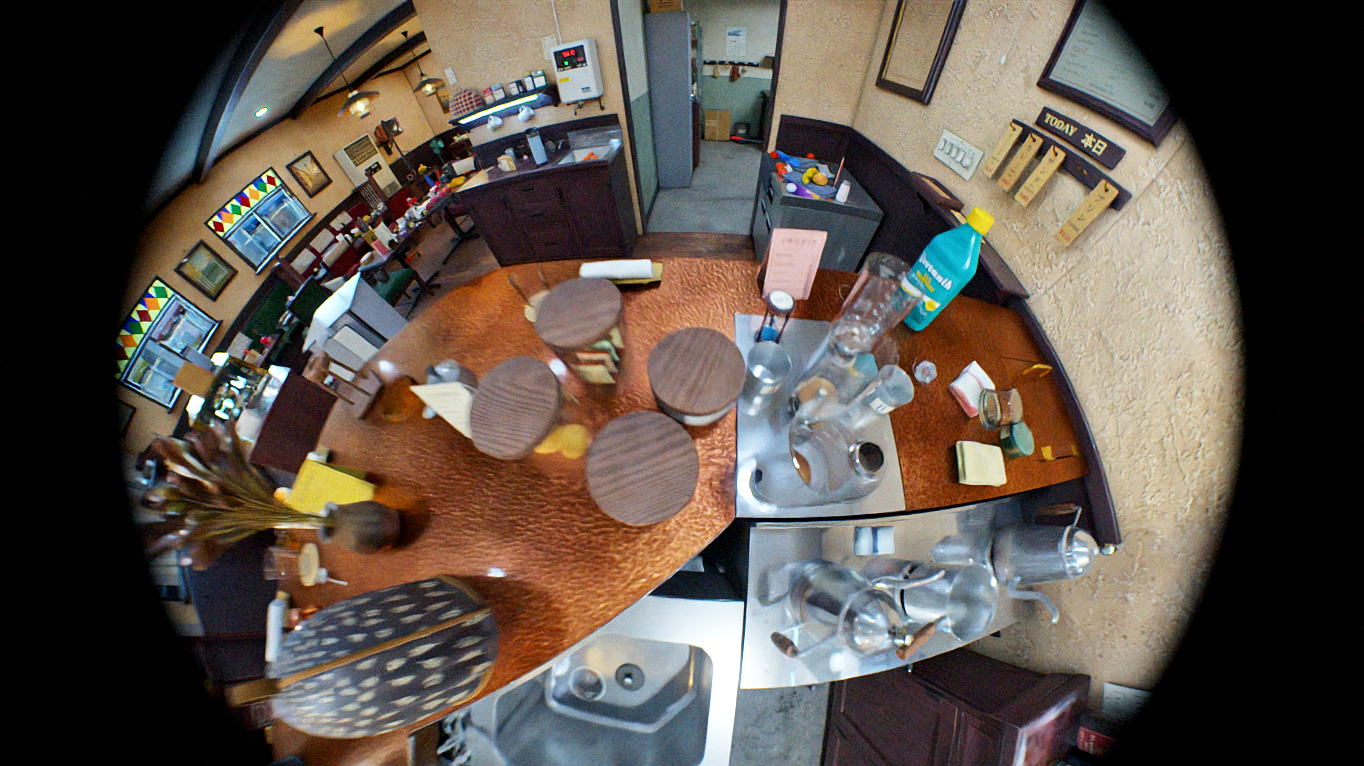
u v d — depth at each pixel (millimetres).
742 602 419
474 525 309
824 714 697
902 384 343
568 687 483
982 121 440
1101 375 251
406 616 163
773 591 439
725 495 329
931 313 393
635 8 1088
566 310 293
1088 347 284
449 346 470
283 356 1549
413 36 1293
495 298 528
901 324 453
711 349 307
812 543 479
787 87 1151
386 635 129
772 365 398
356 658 90
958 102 498
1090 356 280
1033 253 411
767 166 1389
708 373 292
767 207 1551
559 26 860
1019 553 312
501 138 1452
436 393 281
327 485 244
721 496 328
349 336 894
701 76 2950
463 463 353
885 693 477
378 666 102
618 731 406
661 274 513
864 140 1149
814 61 976
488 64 978
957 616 303
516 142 1505
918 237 908
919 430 350
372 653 104
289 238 1499
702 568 996
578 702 461
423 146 3231
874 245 1261
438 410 311
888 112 897
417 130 2965
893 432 353
